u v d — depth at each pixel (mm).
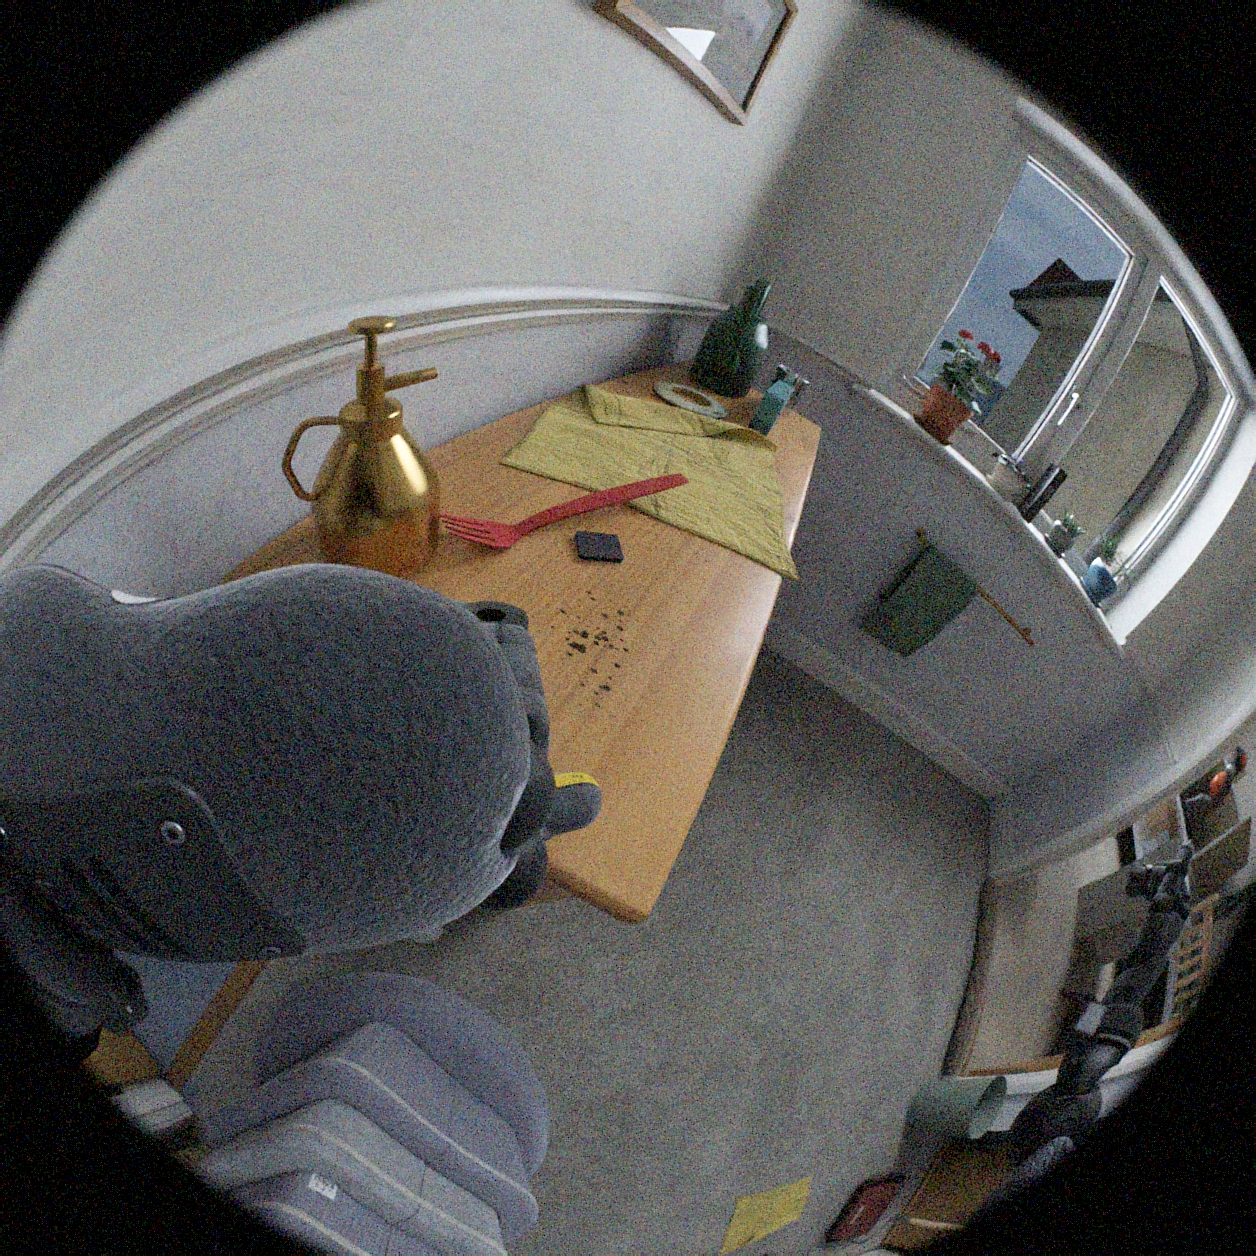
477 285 233
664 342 625
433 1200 107
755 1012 720
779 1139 472
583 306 356
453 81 77
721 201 414
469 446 318
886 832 1131
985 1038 642
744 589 304
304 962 536
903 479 919
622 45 95
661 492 351
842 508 1061
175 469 130
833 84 249
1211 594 358
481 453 316
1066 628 832
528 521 271
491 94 101
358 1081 220
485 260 230
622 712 213
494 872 51
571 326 386
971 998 725
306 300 143
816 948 852
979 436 847
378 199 126
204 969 404
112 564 111
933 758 1384
